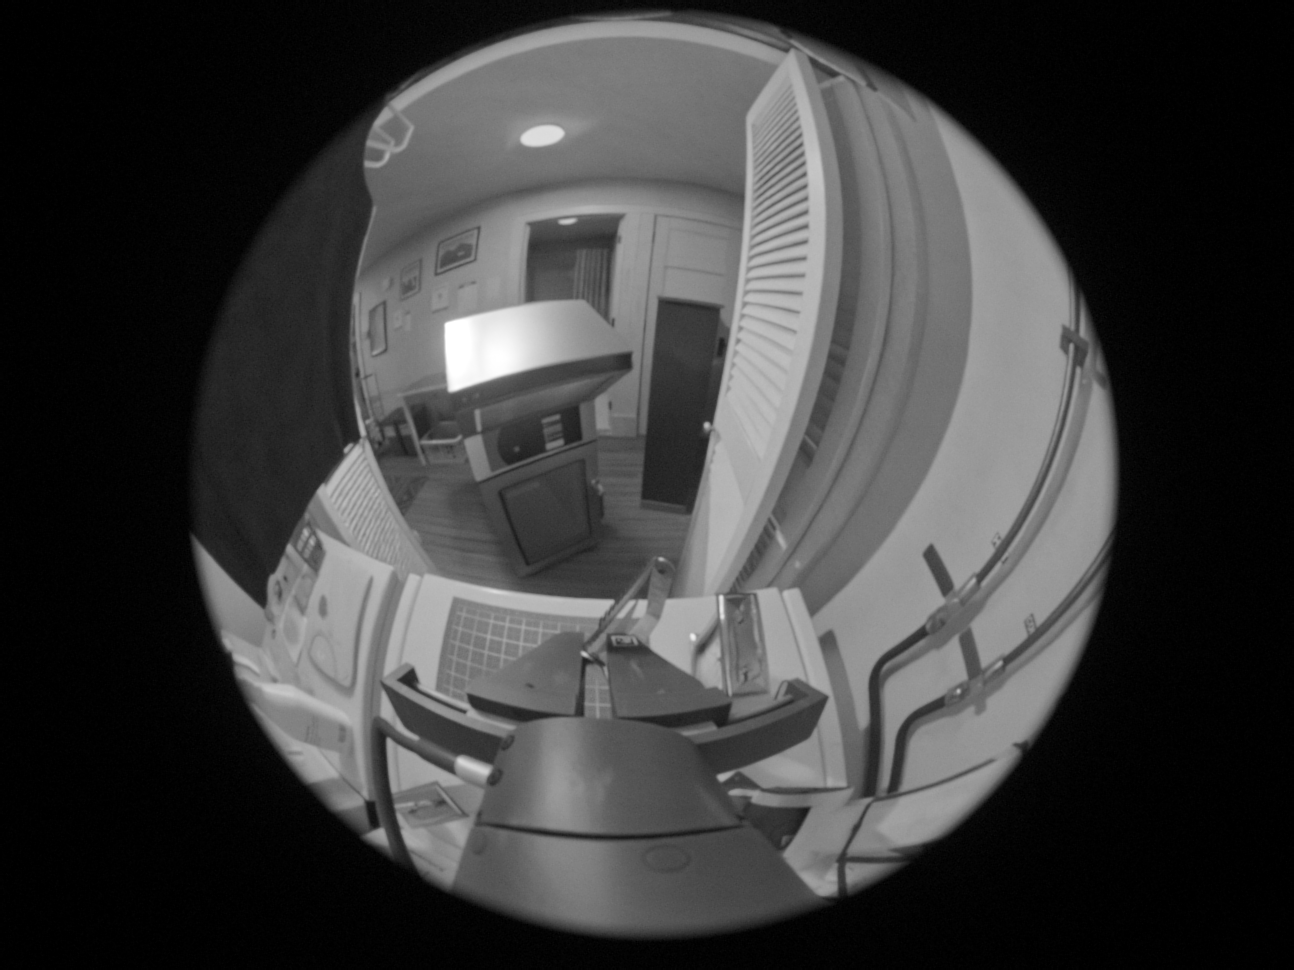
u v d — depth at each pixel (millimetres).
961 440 147
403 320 1418
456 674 206
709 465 765
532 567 1226
